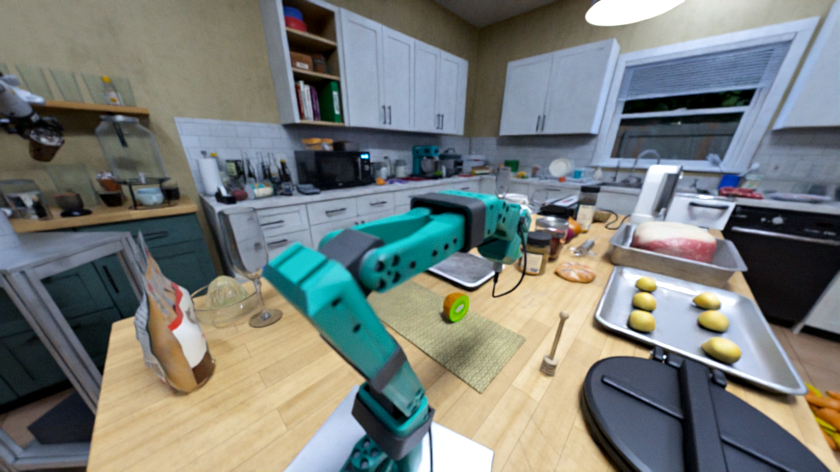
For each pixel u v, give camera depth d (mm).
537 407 325
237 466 261
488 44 3300
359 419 201
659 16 2237
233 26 1672
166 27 1473
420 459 225
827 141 1840
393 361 143
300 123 1918
